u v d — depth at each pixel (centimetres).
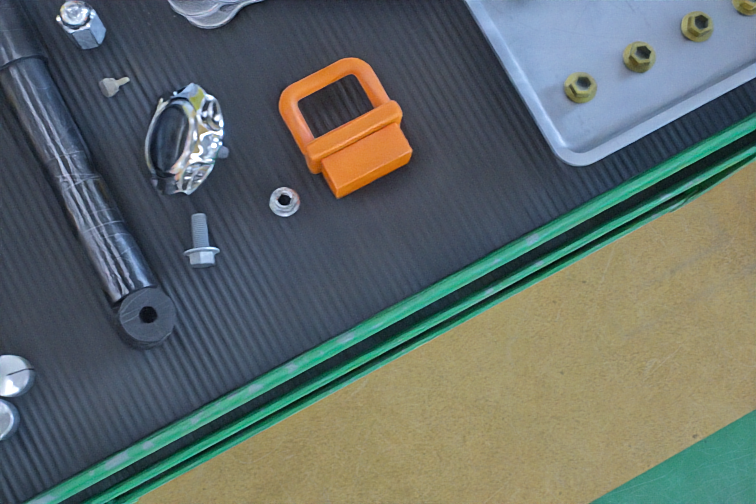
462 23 72.7
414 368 151.0
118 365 68.5
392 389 150.5
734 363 152.2
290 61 72.0
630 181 68.0
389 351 134.0
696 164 104.7
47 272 69.4
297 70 71.9
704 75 72.4
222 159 70.8
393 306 69.7
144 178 70.5
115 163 70.6
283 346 69.0
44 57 69.4
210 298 69.4
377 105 69.1
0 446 67.5
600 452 149.8
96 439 67.8
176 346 68.8
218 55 72.0
